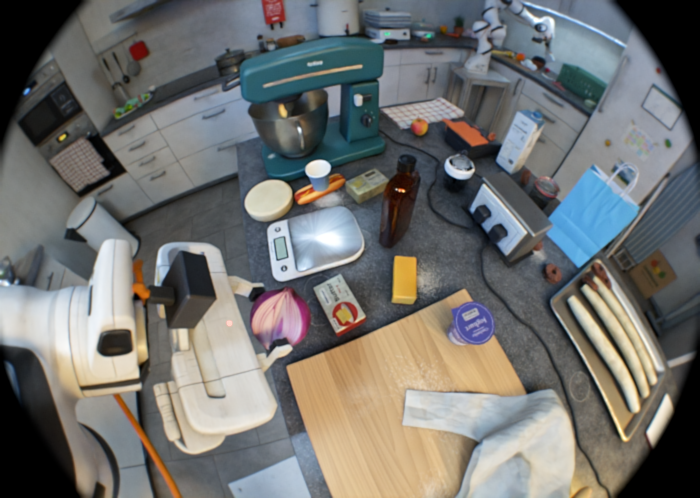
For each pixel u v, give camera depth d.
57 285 0.723
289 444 1.002
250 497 0.829
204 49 1.489
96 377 0.101
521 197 0.458
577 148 1.193
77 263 1.287
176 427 0.127
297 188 0.654
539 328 0.411
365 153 0.691
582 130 1.147
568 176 1.340
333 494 0.275
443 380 0.365
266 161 0.679
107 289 0.098
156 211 1.949
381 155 0.720
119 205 1.673
